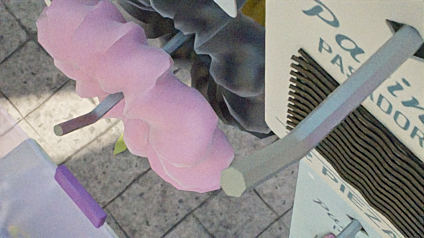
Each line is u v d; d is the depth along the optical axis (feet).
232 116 1.303
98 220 1.936
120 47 1.121
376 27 0.565
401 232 0.832
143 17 1.316
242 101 1.246
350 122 0.715
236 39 1.158
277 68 0.782
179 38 1.233
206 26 1.164
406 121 0.641
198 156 1.161
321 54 0.674
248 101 1.243
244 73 1.170
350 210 1.161
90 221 1.968
